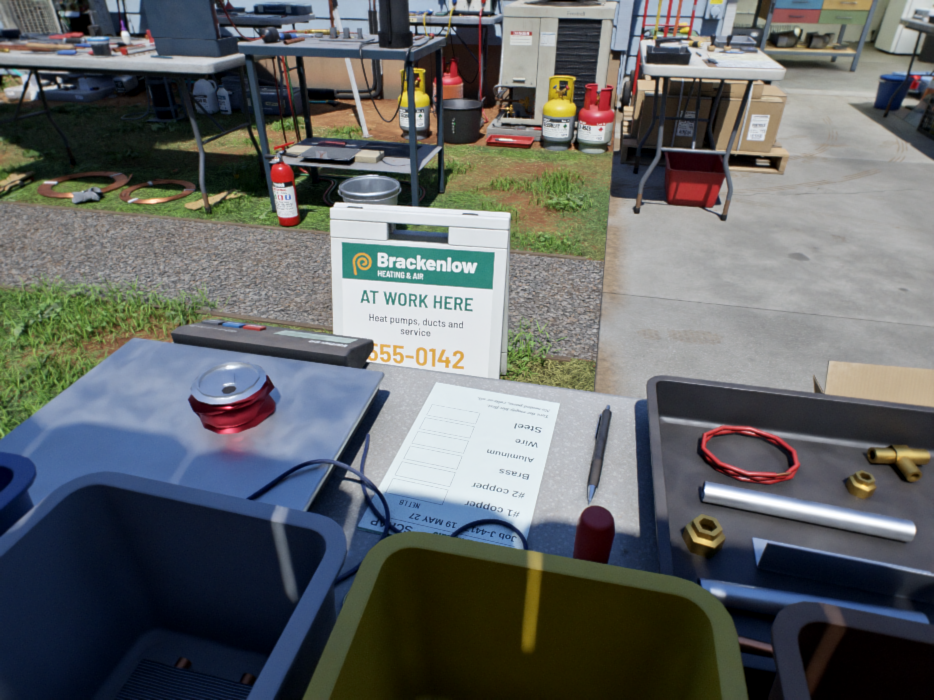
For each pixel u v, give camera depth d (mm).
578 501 532
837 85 6520
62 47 2874
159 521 361
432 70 5545
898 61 8088
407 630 350
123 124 4798
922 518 513
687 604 297
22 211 3206
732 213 3226
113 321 2243
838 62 7976
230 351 654
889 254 2790
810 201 3393
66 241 2873
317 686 258
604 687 345
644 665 328
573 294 2454
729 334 2187
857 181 3704
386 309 1598
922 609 441
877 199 3428
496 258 1515
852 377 1307
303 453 521
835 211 3261
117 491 357
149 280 2520
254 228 3025
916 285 2526
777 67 2644
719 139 3790
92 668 380
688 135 3816
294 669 295
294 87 5744
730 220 3140
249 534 346
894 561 477
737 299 2412
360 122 4955
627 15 4941
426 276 1555
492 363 1603
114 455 517
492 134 4512
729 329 2217
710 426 611
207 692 359
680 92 3742
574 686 350
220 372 561
